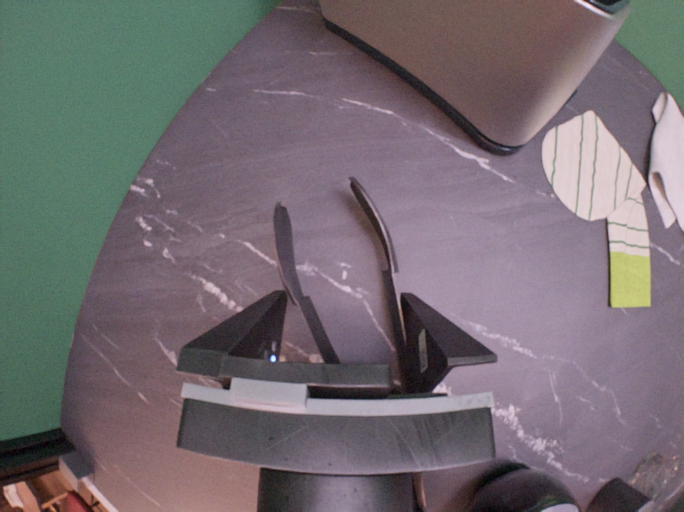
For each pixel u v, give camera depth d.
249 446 0.073
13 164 0.101
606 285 0.180
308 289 0.205
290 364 0.087
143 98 0.195
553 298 0.185
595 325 0.177
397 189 0.209
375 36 0.198
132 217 0.231
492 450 0.070
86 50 0.113
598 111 0.202
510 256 0.194
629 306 0.173
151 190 0.232
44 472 0.134
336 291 0.202
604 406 0.163
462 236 0.199
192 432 0.074
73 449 0.198
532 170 0.201
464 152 0.208
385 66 0.225
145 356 0.210
